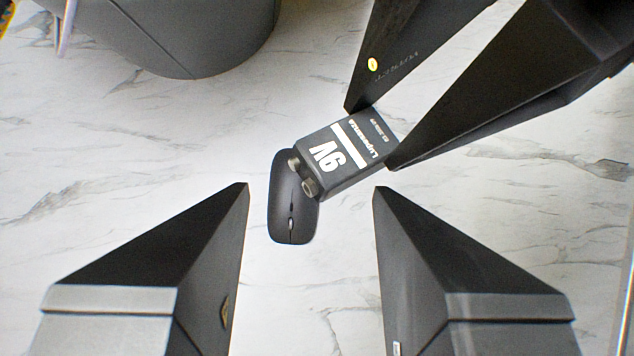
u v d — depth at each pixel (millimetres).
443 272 88
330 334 429
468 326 77
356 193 458
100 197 456
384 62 155
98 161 464
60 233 448
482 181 461
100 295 75
